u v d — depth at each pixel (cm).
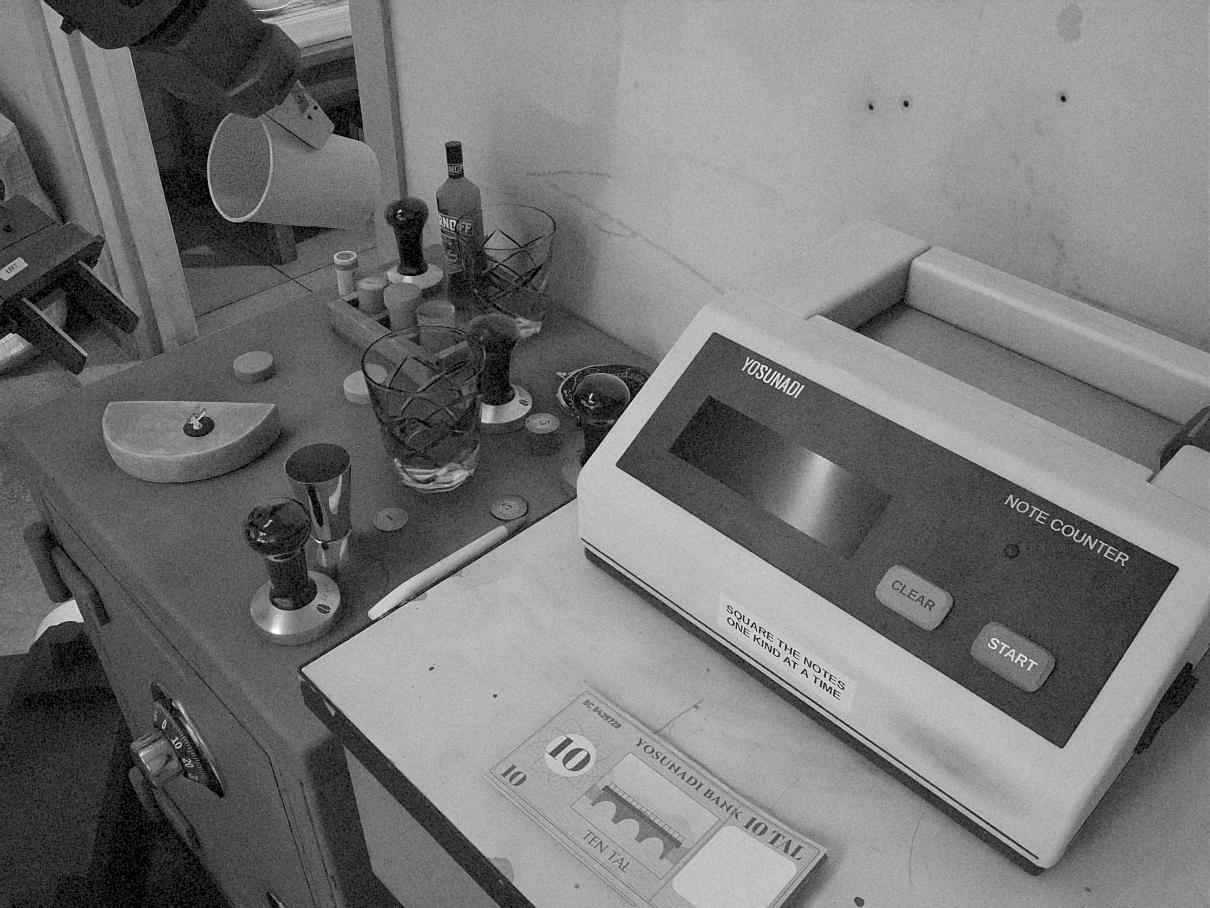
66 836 108.2
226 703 70.2
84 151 186.0
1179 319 61.2
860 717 45.2
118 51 182.3
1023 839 41.2
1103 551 41.6
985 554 43.4
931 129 67.4
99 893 104.5
